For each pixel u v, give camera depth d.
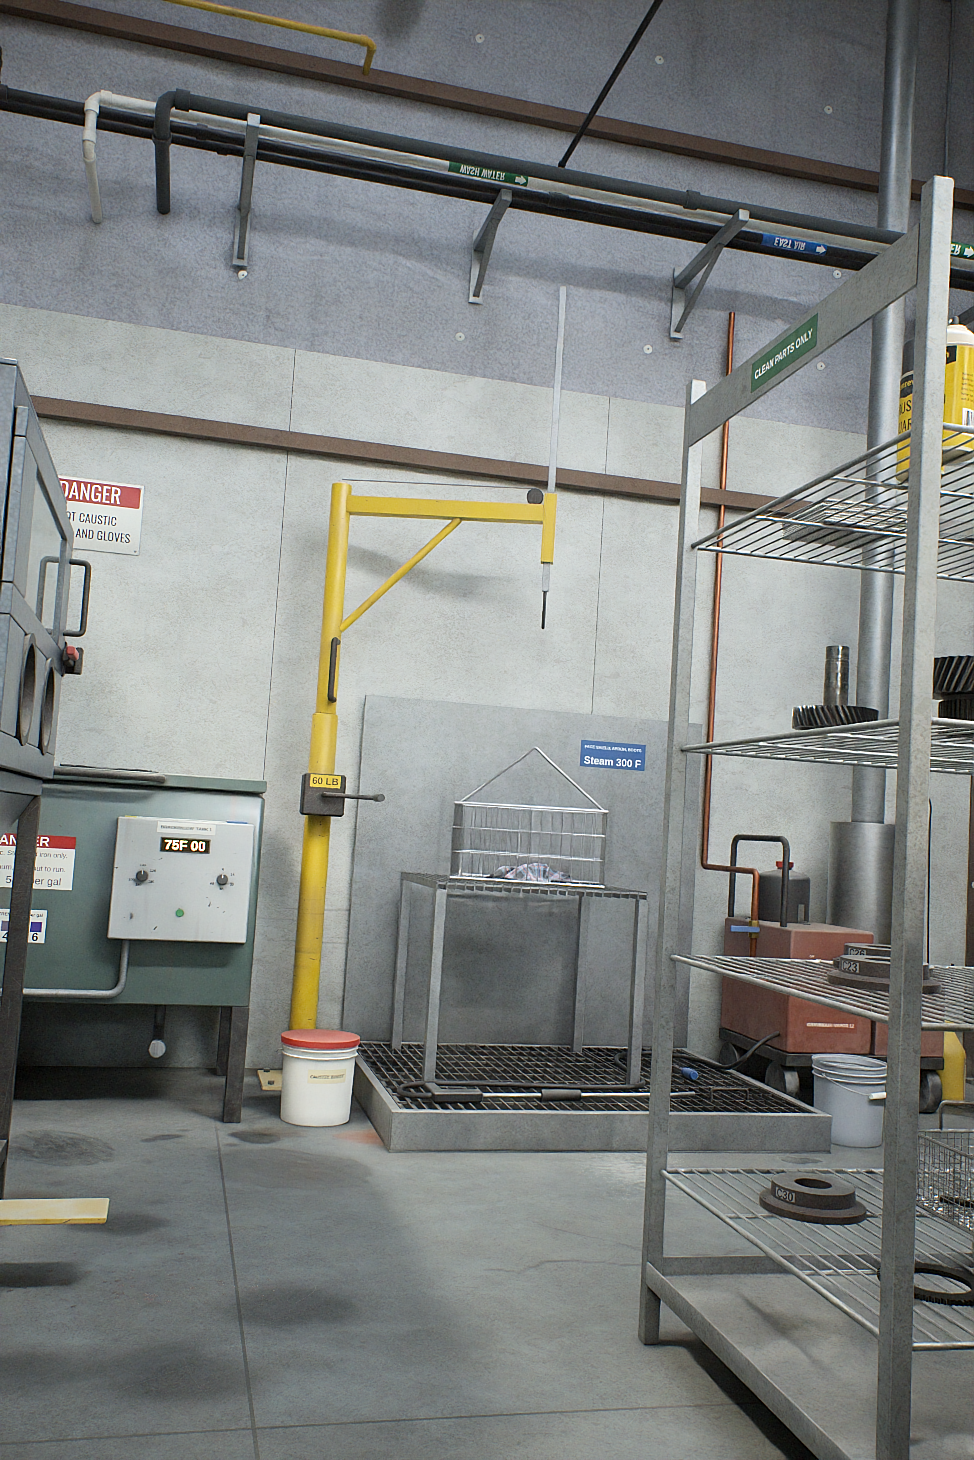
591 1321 2.318
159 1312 2.239
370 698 4.567
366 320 4.693
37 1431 1.797
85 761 4.356
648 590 4.900
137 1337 2.129
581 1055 4.482
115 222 4.497
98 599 4.398
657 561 4.916
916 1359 1.982
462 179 4.404
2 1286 2.320
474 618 4.723
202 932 3.565
